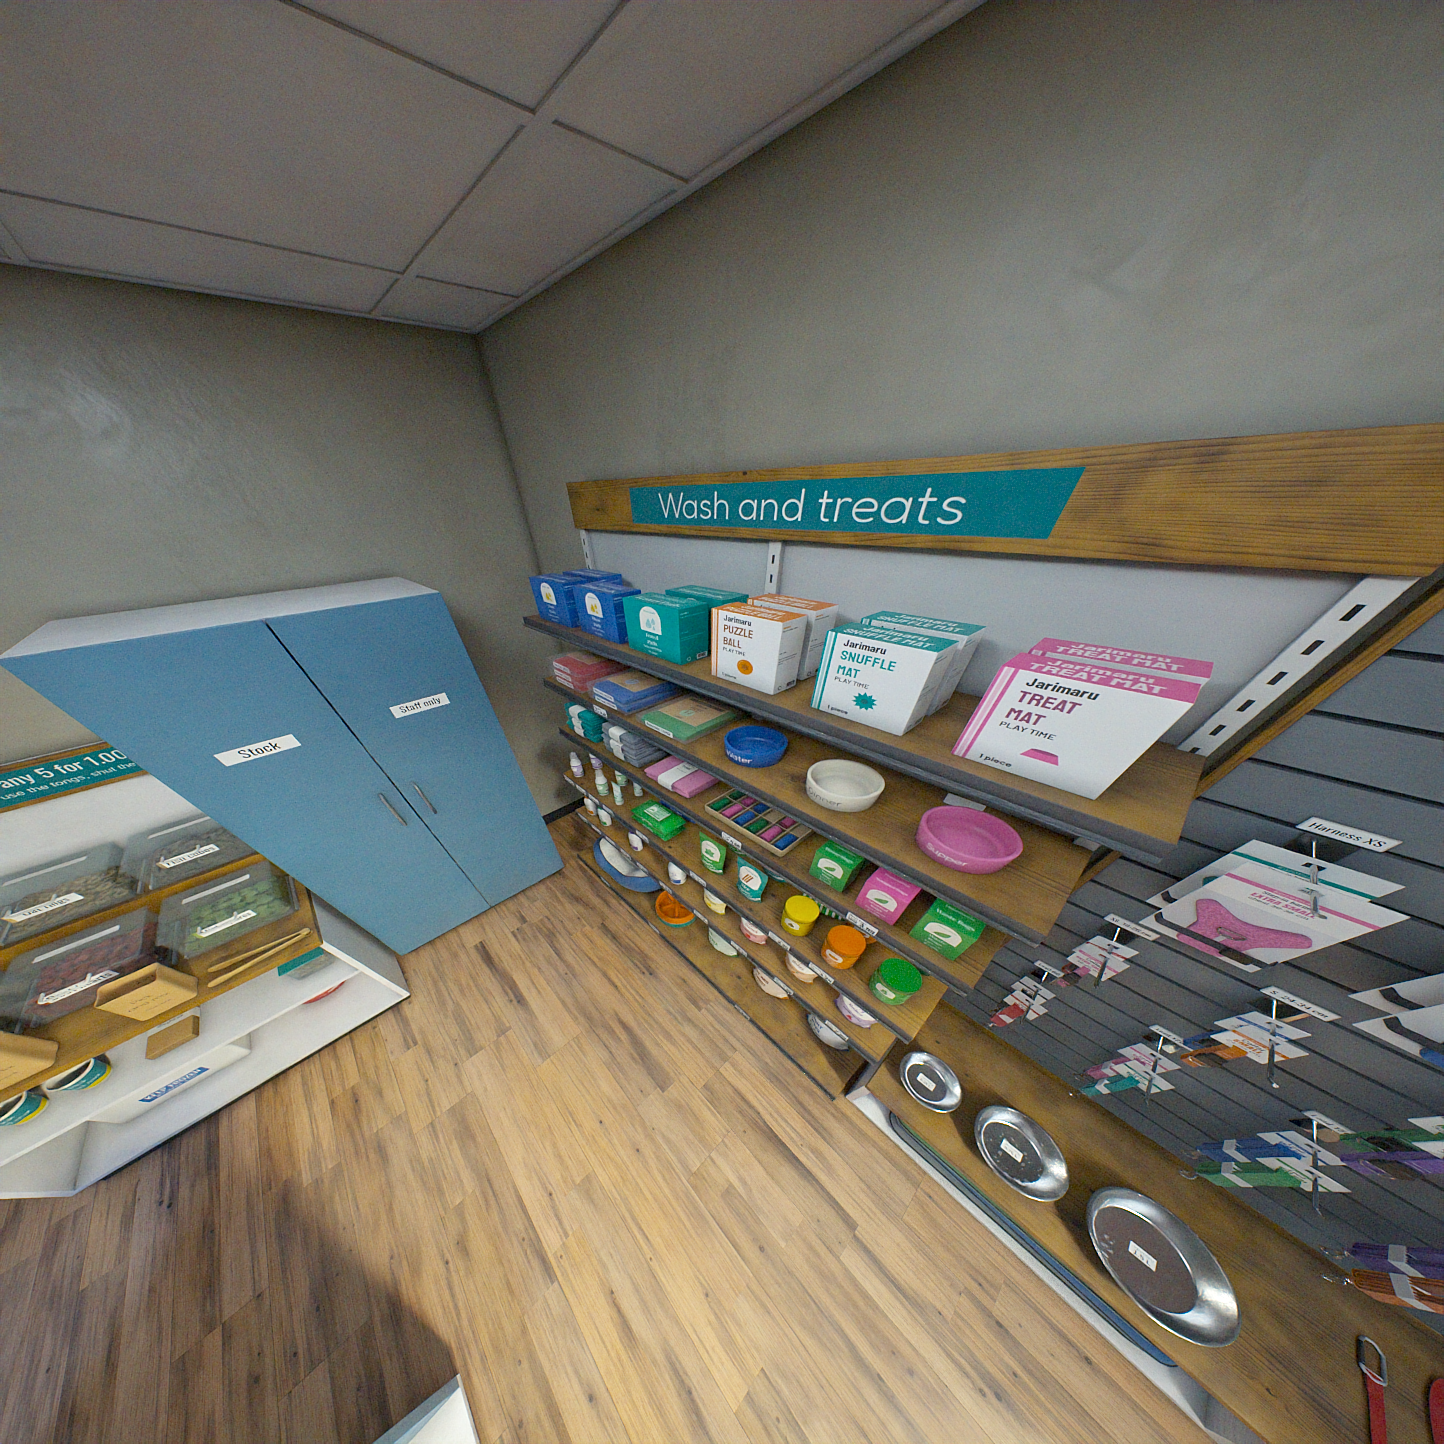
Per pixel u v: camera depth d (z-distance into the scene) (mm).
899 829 819
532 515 1614
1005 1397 956
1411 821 505
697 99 547
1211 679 553
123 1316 1098
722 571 1041
